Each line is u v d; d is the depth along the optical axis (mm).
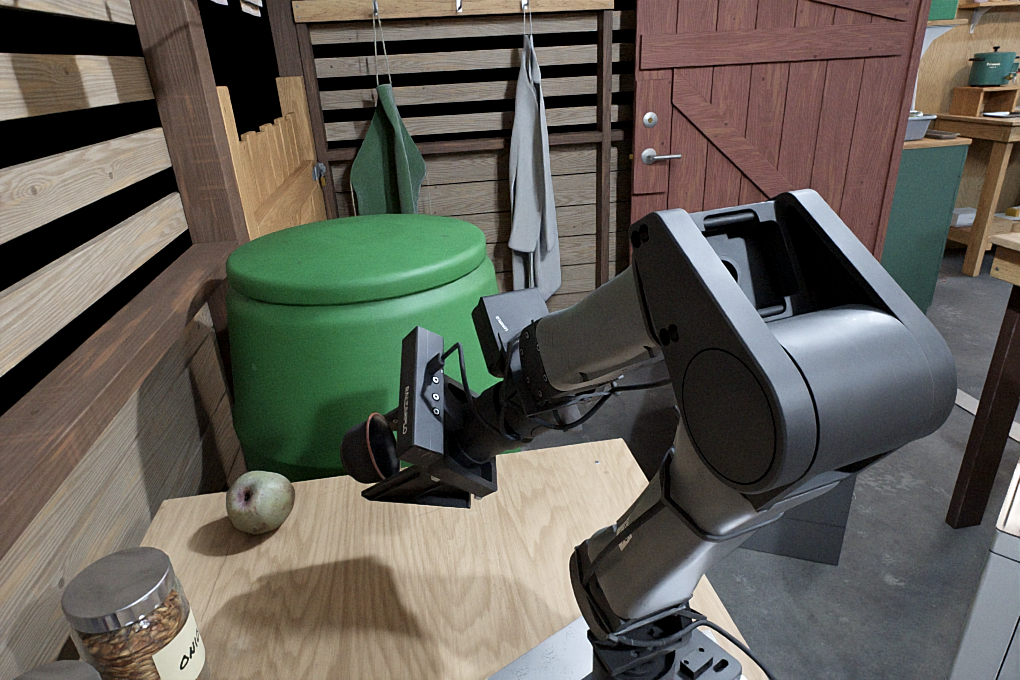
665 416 2564
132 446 931
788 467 225
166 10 1108
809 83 2597
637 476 798
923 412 242
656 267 271
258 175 1677
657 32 2445
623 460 830
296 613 624
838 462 238
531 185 2616
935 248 3150
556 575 653
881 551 1833
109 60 993
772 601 1687
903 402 236
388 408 903
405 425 514
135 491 921
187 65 1146
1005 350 1664
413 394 524
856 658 1520
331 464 915
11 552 646
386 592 643
